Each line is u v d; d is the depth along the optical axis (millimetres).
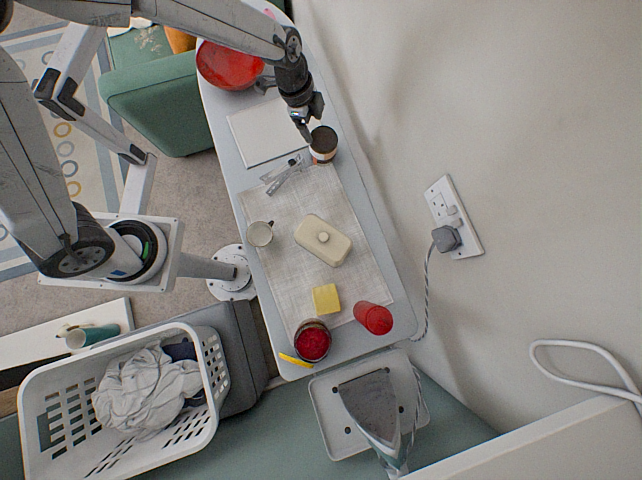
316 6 782
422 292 691
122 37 1289
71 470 813
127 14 212
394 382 618
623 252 223
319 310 580
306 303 621
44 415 871
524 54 250
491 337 452
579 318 282
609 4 184
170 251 512
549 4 218
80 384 934
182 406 921
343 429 597
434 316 664
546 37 228
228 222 1570
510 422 479
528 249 318
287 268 636
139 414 842
